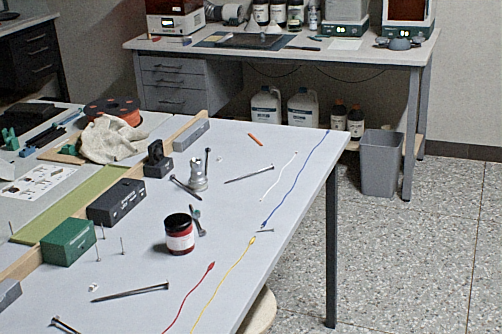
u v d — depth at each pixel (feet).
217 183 5.463
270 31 10.721
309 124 11.081
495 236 8.931
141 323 3.814
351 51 9.392
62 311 3.966
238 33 10.568
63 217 5.049
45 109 7.222
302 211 4.945
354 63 9.296
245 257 4.396
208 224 4.836
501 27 10.037
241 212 4.976
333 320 7.270
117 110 6.704
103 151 6.052
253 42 10.153
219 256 4.425
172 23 10.728
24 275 4.312
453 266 8.332
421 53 9.074
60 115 7.273
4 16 12.701
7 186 5.641
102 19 12.955
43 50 13.087
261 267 4.275
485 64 10.382
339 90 11.592
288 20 10.555
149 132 6.676
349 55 9.204
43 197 5.409
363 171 10.012
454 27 10.311
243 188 5.350
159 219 4.949
